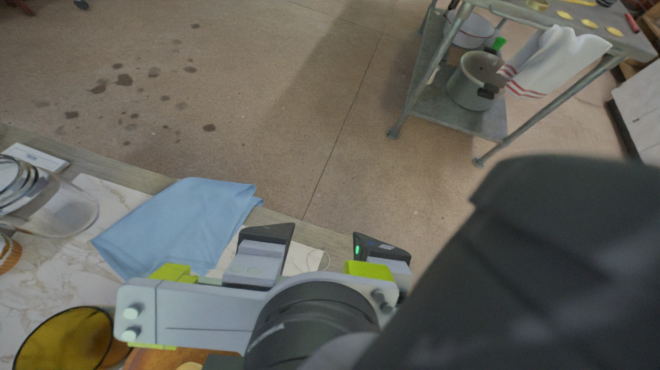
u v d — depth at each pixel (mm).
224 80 1637
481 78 1362
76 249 359
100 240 355
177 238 381
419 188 1478
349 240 438
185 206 407
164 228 383
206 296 104
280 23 2074
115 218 388
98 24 1691
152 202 396
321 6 2328
